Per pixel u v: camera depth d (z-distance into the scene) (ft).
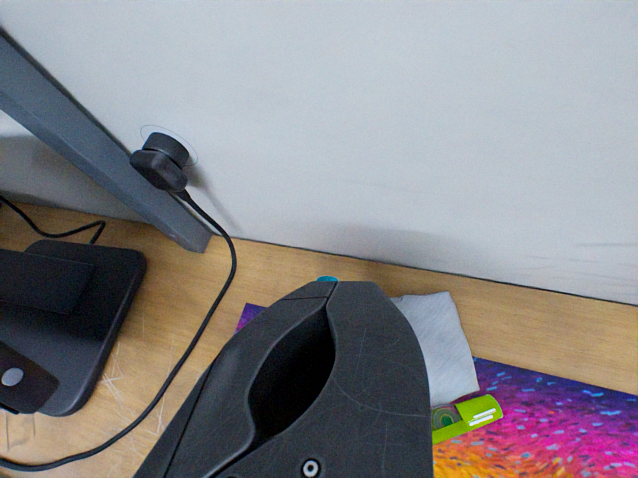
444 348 1.048
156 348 1.293
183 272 1.425
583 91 0.493
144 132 0.915
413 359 0.285
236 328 1.252
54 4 0.611
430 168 0.733
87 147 0.897
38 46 0.723
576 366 0.976
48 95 0.790
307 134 0.743
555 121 0.549
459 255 1.061
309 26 0.517
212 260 1.420
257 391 0.298
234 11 0.529
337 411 0.251
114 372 1.286
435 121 0.615
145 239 1.555
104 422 1.206
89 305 1.373
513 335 1.047
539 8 0.416
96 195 1.487
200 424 0.261
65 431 1.223
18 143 1.210
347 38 0.518
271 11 0.512
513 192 0.730
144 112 0.834
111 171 0.974
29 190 1.694
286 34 0.540
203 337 1.271
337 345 0.315
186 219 1.305
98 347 1.275
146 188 1.101
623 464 0.857
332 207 1.007
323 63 0.570
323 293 0.428
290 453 0.229
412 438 0.224
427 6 0.448
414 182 0.792
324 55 0.555
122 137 0.973
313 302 0.406
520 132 0.587
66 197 1.631
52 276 1.286
